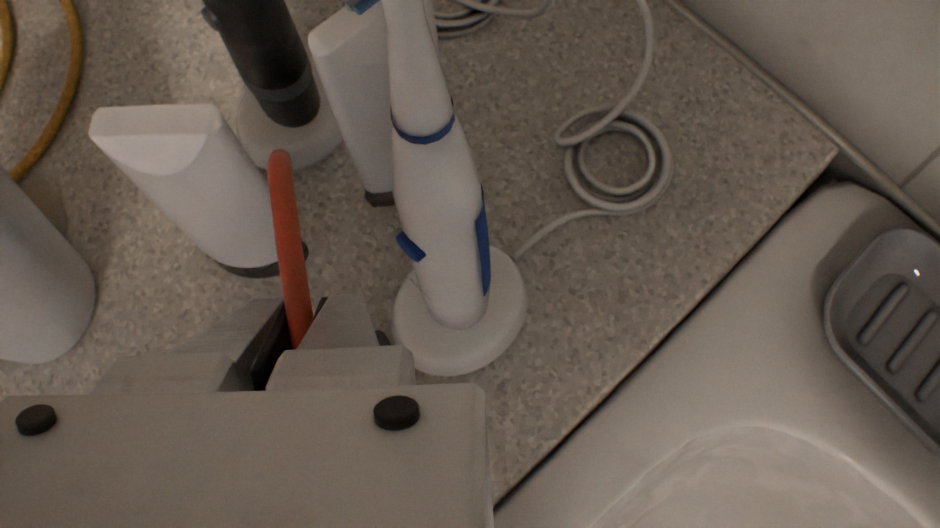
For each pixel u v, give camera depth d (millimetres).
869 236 367
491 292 349
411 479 92
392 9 148
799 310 358
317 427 103
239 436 102
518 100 398
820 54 352
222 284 374
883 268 354
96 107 410
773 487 409
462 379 355
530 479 343
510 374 355
